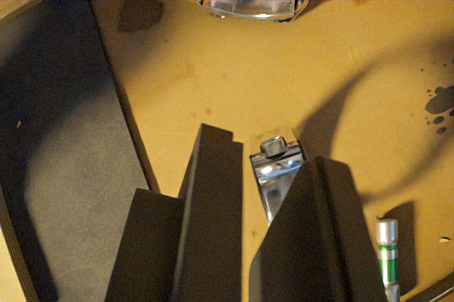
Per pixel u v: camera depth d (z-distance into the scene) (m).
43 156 0.286
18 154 0.290
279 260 0.070
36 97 0.290
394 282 0.238
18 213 0.287
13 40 0.296
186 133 0.276
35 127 0.289
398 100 0.256
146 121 0.280
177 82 0.278
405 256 0.250
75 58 0.287
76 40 0.288
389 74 0.258
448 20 0.254
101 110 0.281
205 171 0.057
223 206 0.053
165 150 0.277
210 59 0.276
